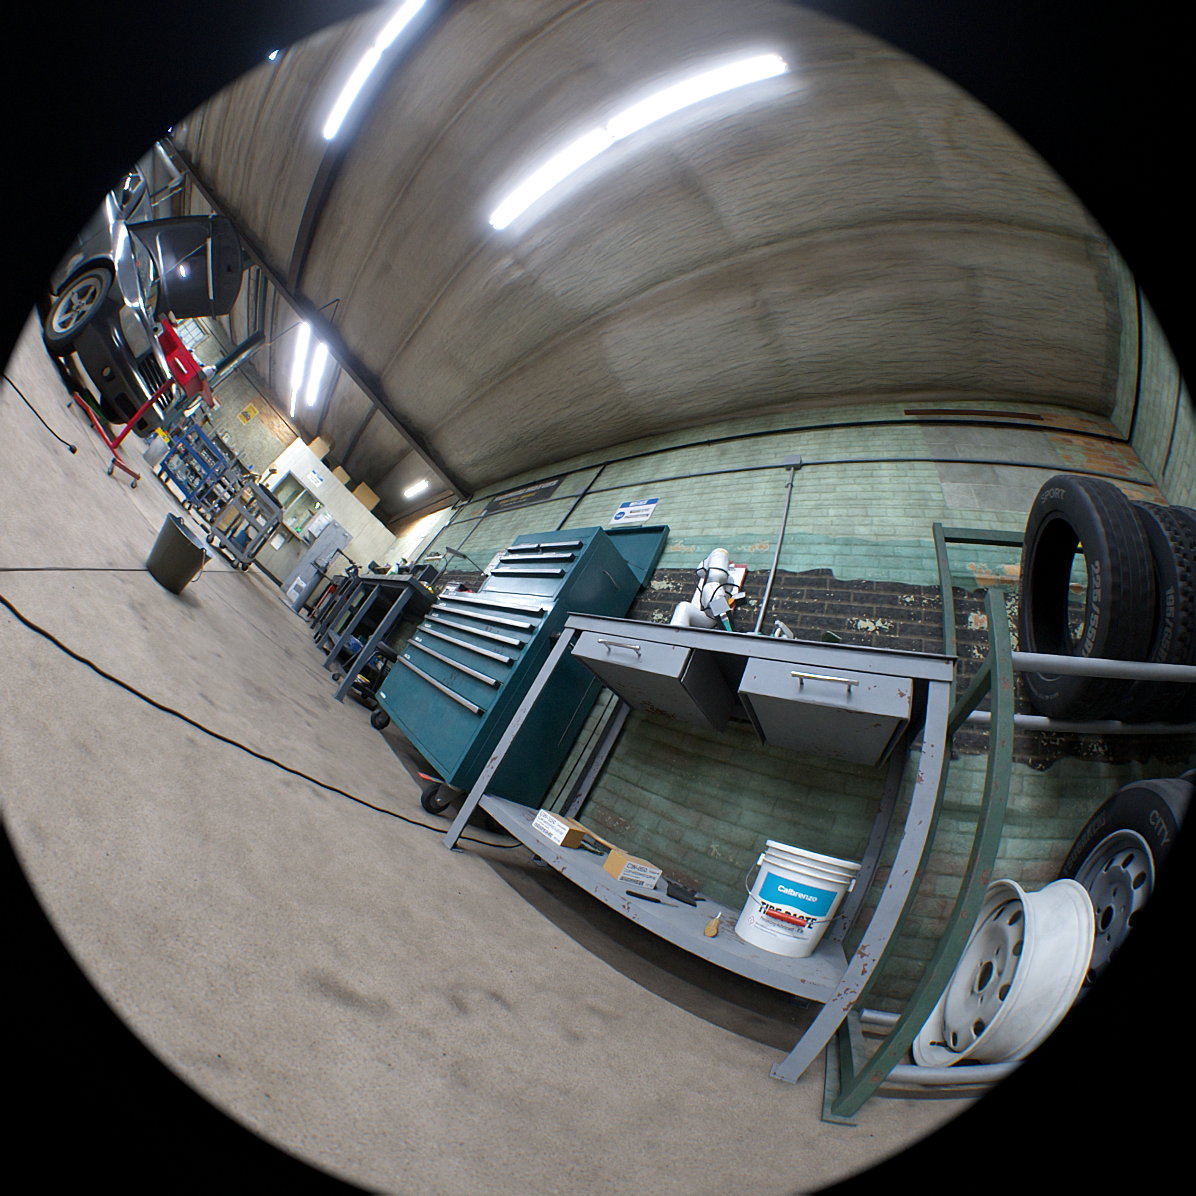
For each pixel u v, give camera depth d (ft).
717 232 4.534
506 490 14.681
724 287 5.630
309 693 4.624
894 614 3.552
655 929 1.689
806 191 2.769
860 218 2.730
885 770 2.650
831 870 1.629
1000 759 0.925
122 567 1.539
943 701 1.538
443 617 6.341
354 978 0.711
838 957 1.350
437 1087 0.325
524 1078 0.520
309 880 1.158
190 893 0.429
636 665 3.217
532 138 3.285
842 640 3.831
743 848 3.032
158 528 3.513
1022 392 2.936
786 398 7.291
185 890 0.416
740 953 1.368
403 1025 0.590
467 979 1.128
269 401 22.225
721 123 2.105
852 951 1.639
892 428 5.258
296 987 0.453
